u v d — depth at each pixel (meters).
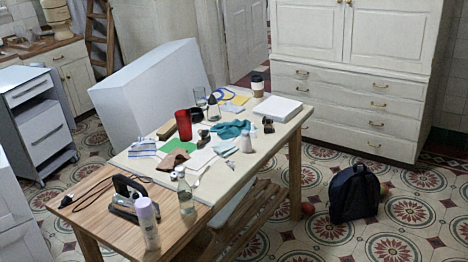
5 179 2.057
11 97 2.738
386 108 2.734
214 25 4.156
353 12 2.599
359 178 2.327
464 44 2.779
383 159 3.023
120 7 3.885
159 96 3.128
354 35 2.672
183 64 3.460
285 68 3.072
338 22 2.686
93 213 1.568
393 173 2.925
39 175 3.079
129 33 3.993
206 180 1.682
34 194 3.058
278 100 2.218
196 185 1.654
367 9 2.542
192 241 2.172
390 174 2.918
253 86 2.214
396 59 2.582
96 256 1.812
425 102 2.584
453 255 2.232
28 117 2.897
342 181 2.369
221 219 2.157
